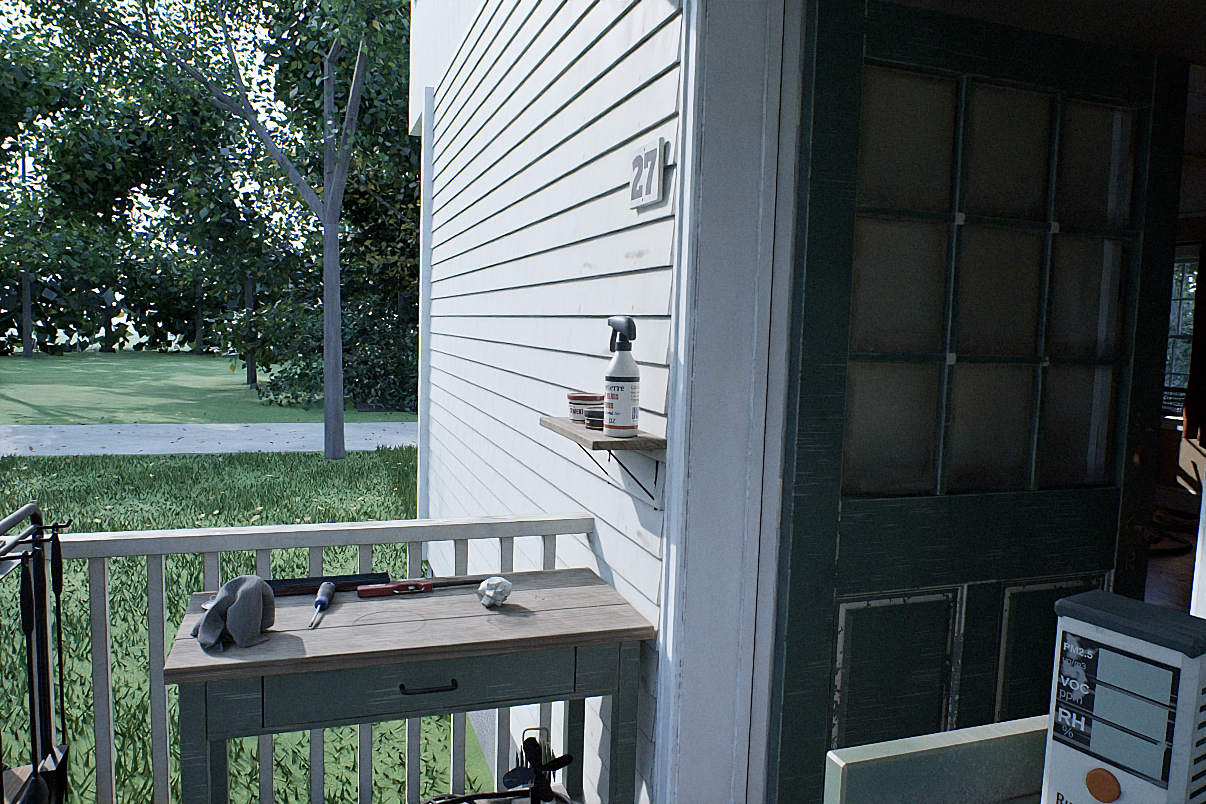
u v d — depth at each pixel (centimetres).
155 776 194.0
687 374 164.7
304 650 157.6
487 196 356.1
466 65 404.7
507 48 320.3
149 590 190.0
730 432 168.3
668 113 173.3
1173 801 41.0
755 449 169.1
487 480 353.0
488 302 352.1
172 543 188.9
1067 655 45.3
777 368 170.3
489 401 350.1
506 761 221.7
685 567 168.2
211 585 194.2
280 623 171.0
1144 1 205.0
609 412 175.4
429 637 166.4
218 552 194.2
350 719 161.2
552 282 260.2
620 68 202.3
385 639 164.5
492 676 169.2
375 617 176.5
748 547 170.7
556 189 255.0
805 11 165.6
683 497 166.9
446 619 176.7
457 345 426.8
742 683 173.3
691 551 168.0
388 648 160.1
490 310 346.6
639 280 190.6
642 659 188.3
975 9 189.0
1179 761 40.8
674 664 170.1
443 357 473.4
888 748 49.3
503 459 324.9
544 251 269.1
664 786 173.8
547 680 173.1
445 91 464.2
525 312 289.5
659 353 178.4
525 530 215.5
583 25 229.8
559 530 218.4
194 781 152.5
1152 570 518.7
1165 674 41.0
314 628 169.2
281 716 156.6
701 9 158.5
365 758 209.6
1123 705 42.8
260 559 197.2
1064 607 45.4
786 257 168.6
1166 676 41.0
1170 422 714.9
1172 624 42.1
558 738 253.0
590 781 222.0
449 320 453.0
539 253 275.0
